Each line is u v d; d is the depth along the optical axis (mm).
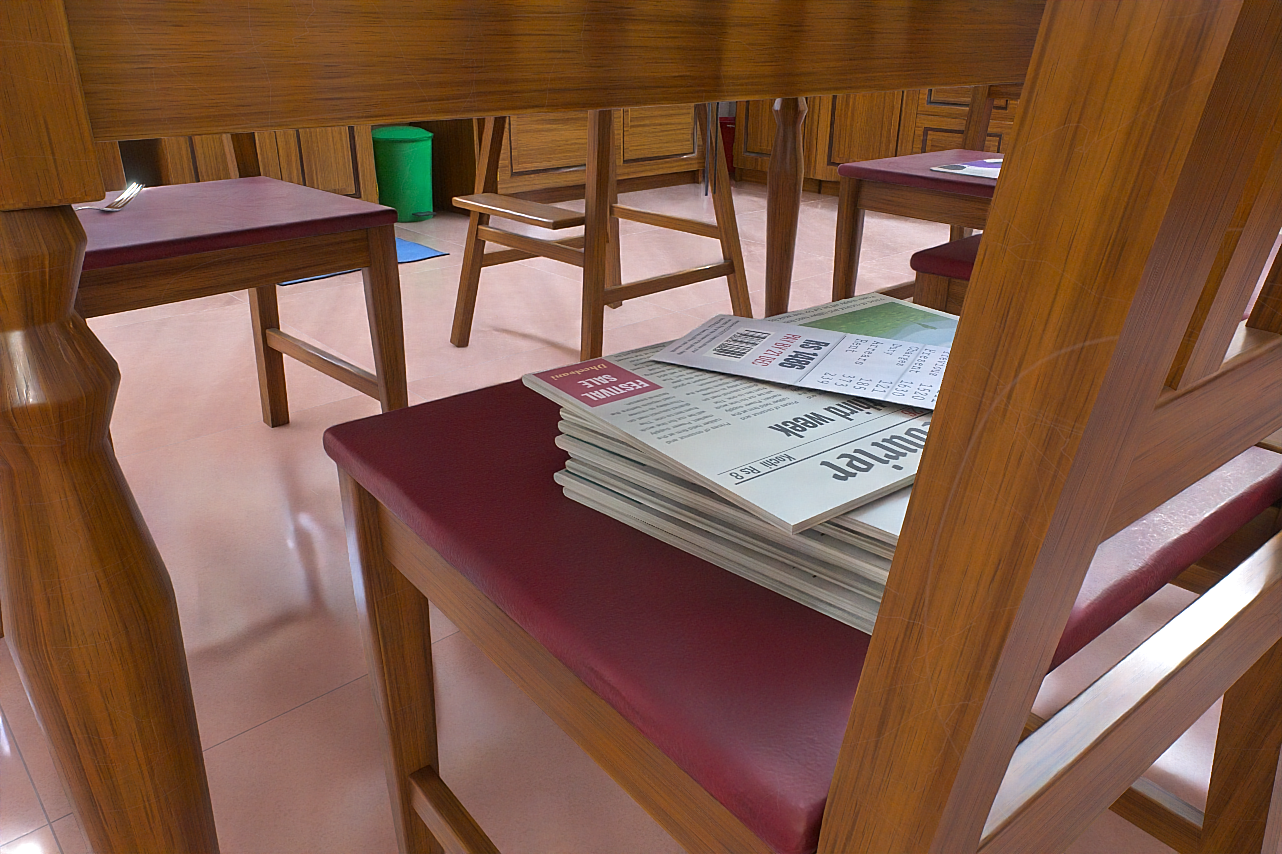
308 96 440
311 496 1438
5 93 339
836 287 1784
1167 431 254
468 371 1963
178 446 1602
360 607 614
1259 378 291
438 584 514
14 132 344
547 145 3663
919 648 238
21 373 377
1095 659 1086
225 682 1032
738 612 394
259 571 1241
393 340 1313
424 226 3359
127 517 430
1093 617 400
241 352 2060
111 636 426
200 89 407
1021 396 198
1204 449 279
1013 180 188
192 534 1328
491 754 934
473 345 2122
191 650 1084
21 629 417
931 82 792
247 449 1594
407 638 613
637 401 463
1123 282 175
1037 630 228
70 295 392
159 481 1480
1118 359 183
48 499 402
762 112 4158
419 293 2525
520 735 960
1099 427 193
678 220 2096
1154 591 438
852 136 3851
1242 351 282
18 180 349
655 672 356
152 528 1343
